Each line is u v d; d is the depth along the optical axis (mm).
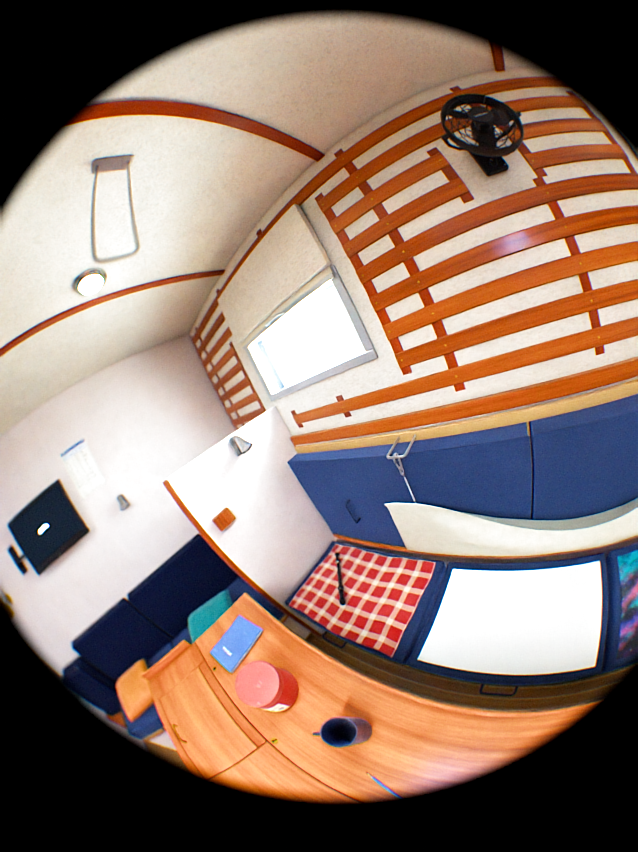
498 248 390
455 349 577
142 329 916
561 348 400
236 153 328
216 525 775
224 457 898
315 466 979
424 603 638
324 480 990
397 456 655
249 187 492
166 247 537
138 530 900
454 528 656
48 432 570
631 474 258
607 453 309
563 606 302
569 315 353
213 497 819
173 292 829
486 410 581
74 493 643
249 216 645
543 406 455
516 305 436
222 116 181
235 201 527
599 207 154
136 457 1011
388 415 811
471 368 574
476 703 277
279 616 857
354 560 1009
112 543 742
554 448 409
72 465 672
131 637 495
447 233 441
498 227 366
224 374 1333
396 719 163
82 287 351
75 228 183
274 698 228
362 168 439
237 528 858
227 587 1114
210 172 350
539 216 287
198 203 443
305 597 880
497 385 555
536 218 295
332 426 996
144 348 1120
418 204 435
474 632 430
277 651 429
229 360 1229
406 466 700
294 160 448
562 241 282
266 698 226
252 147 331
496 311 474
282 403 1120
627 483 270
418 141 322
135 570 789
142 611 649
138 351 1093
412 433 730
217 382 1421
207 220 543
